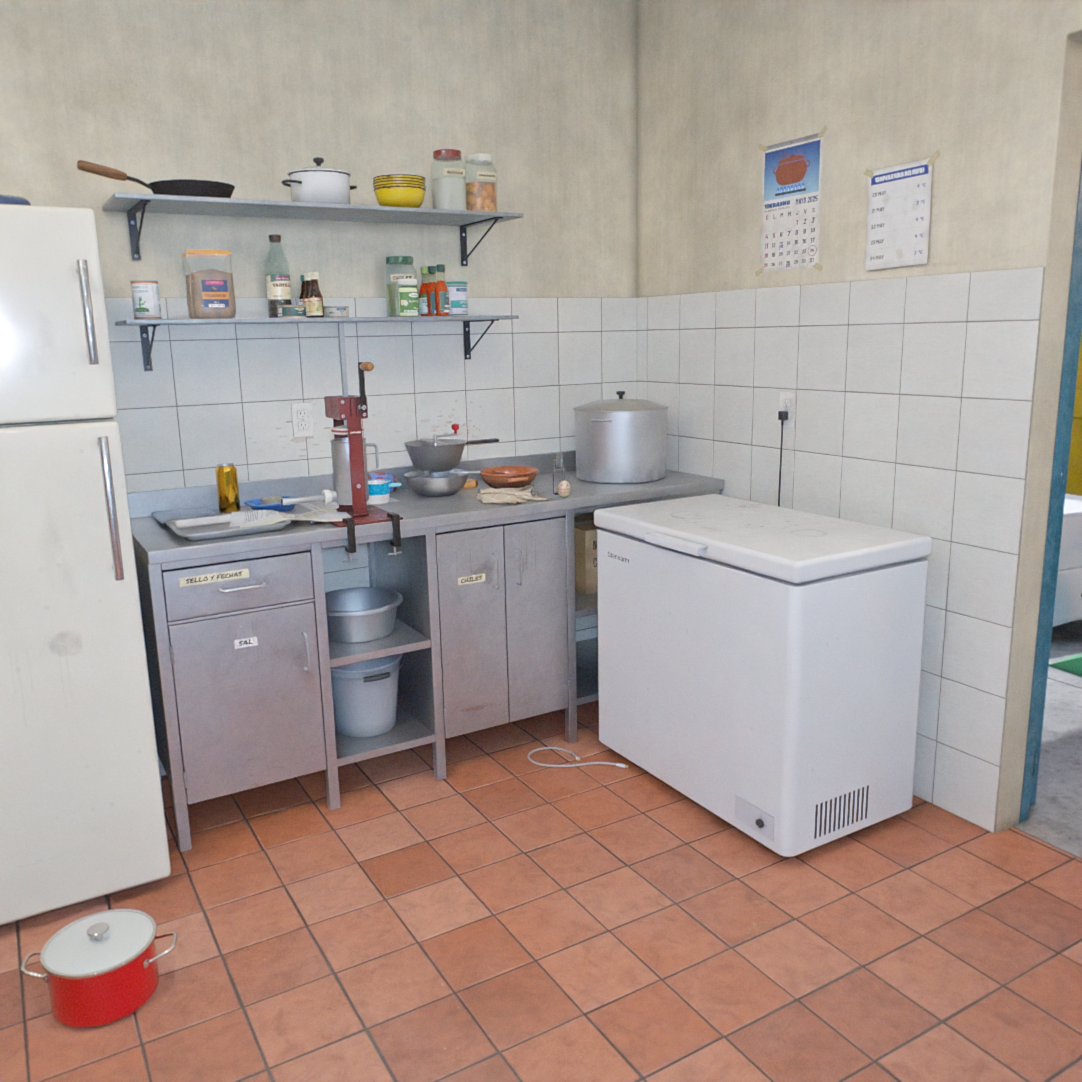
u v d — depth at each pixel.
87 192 2.725
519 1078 1.820
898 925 2.255
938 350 2.610
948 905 2.327
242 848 2.663
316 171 2.795
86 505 2.204
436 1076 1.826
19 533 2.142
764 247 3.123
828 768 2.492
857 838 2.642
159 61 2.762
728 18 3.140
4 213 2.023
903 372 2.717
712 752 2.683
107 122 2.721
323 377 3.168
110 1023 1.989
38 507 2.153
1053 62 2.247
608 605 3.055
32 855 2.275
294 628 2.706
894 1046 1.876
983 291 2.472
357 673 2.924
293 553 2.920
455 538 2.923
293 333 3.092
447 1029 1.949
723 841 2.643
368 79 3.078
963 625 2.650
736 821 2.628
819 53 2.836
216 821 2.817
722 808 2.675
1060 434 2.474
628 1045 1.894
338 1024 1.971
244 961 2.179
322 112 3.022
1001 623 2.548
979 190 2.449
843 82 2.774
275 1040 1.931
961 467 2.593
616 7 3.495
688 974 2.100
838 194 2.841
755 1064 1.841
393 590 3.111
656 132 3.531
